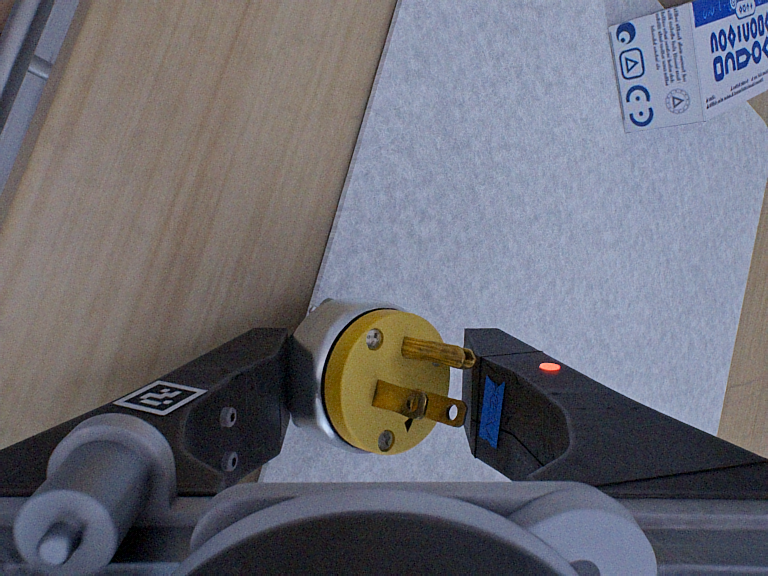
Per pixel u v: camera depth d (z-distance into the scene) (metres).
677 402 0.328
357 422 0.153
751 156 0.363
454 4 0.221
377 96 0.204
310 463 0.196
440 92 0.220
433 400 0.158
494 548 0.062
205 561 0.065
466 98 0.227
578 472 0.101
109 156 0.159
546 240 0.258
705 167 0.332
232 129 0.178
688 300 0.329
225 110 0.177
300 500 0.067
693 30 0.250
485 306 0.239
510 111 0.241
